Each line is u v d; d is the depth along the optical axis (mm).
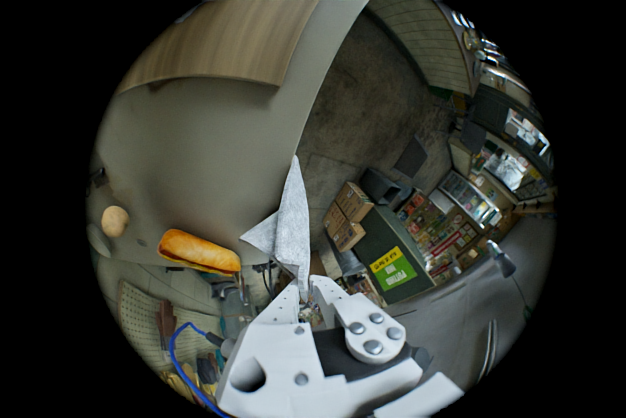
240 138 103
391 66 659
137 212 75
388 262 1123
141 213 80
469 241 2503
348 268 1536
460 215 2854
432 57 407
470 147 964
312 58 73
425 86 847
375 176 1357
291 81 84
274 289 3945
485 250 2006
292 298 68
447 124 1406
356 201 1331
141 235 92
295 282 91
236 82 67
